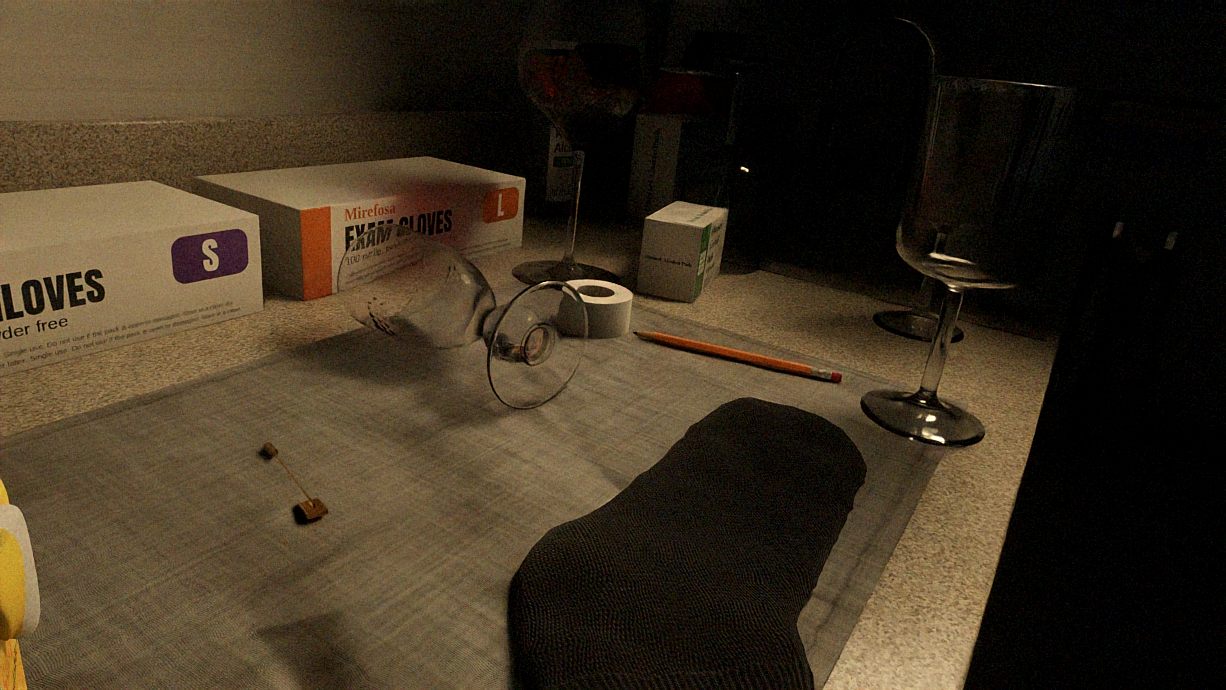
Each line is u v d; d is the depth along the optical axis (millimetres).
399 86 810
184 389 396
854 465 374
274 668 236
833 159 1456
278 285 545
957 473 396
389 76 795
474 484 341
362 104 777
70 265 403
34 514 292
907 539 336
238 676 231
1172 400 2575
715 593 270
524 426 395
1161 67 2384
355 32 747
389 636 252
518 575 279
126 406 374
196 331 469
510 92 957
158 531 290
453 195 629
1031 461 2413
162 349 440
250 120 640
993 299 715
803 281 711
